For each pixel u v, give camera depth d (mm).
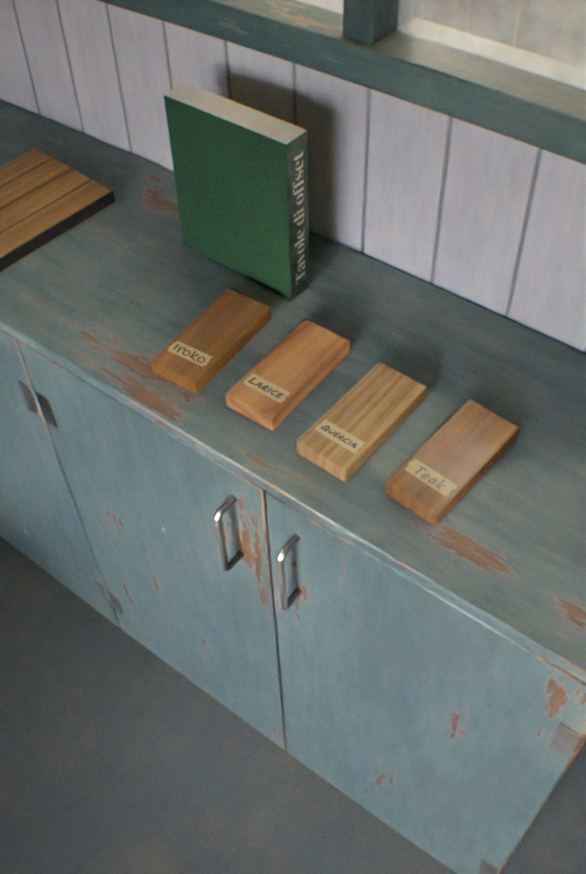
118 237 1256
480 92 943
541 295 1080
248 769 1645
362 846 1550
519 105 924
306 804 1601
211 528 1137
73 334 1121
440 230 1114
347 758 1395
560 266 1034
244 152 1033
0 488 1652
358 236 1213
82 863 1530
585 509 934
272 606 1182
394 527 921
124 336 1118
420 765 1219
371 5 967
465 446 964
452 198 1069
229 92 1186
